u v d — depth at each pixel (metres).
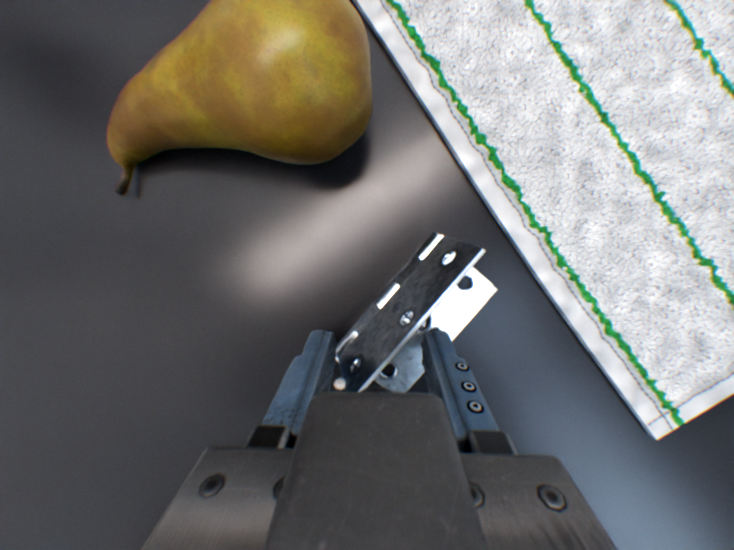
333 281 0.148
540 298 0.143
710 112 0.132
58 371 0.157
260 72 0.086
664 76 0.132
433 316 0.144
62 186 0.152
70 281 0.155
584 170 0.135
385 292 0.139
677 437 0.143
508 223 0.138
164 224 0.151
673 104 0.132
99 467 0.159
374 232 0.146
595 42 0.133
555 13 0.133
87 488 0.159
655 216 0.135
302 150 0.106
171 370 0.154
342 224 0.146
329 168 0.145
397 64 0.139
